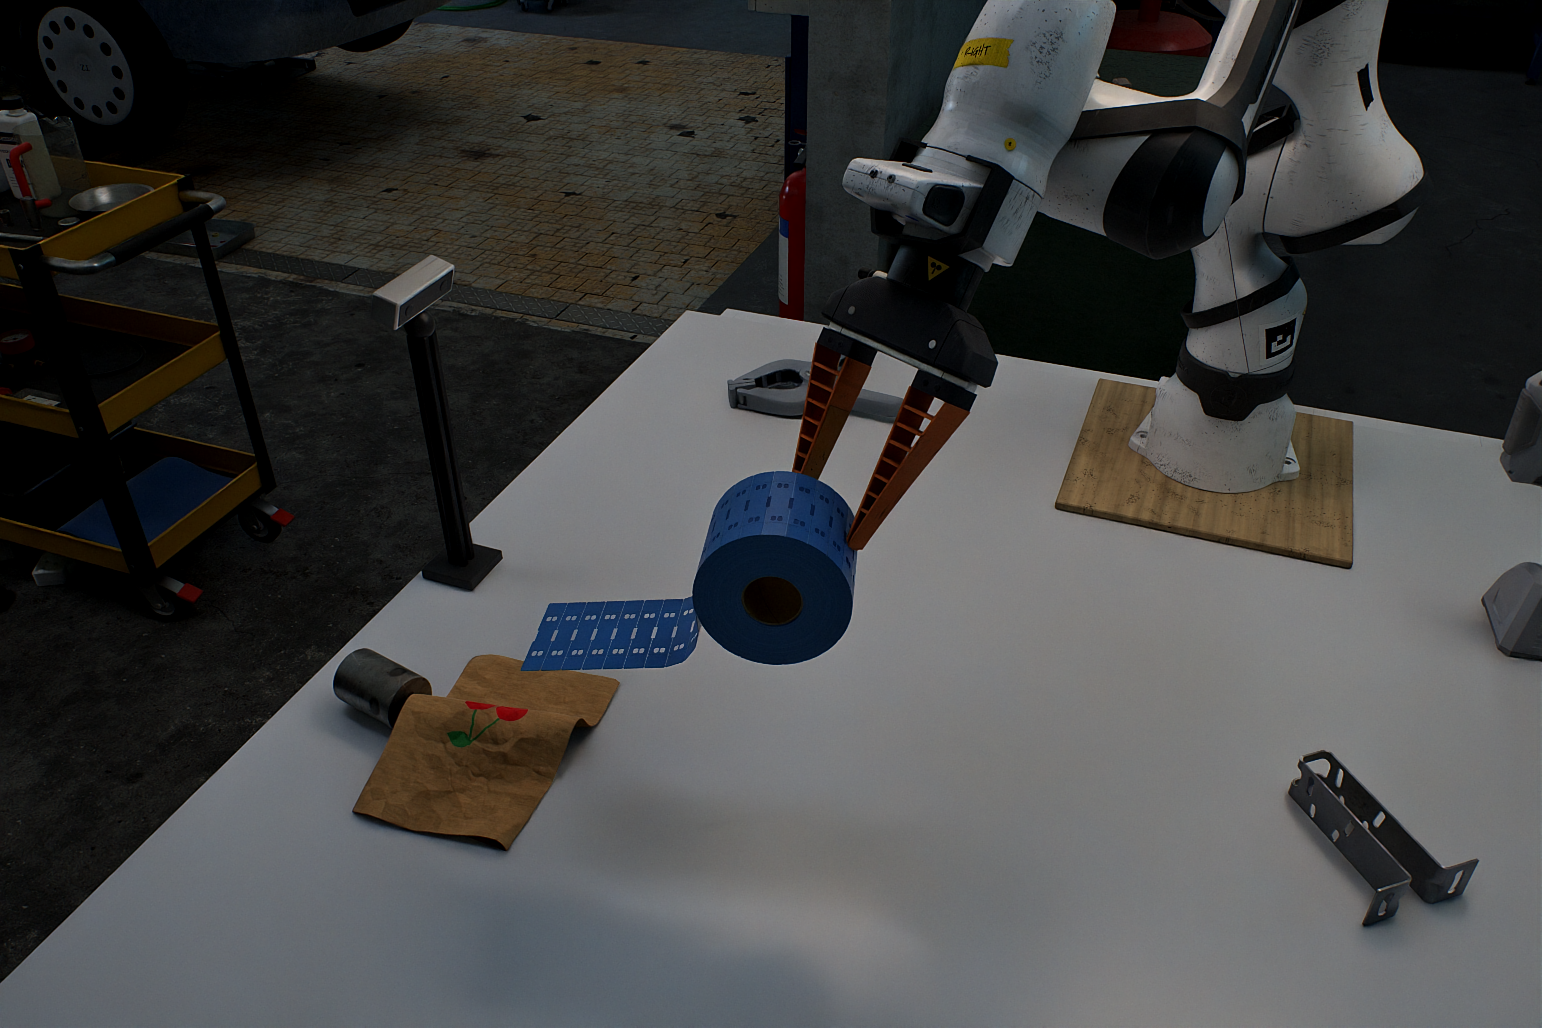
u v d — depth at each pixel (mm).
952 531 1324
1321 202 1171
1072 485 1378
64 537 2499
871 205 793
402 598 1233
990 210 763
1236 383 1301
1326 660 1152
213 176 4840
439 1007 859
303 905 930
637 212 4513
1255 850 970
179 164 4957
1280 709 1099
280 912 925
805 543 781
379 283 4007
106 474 2330
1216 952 893
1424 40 6425
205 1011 857
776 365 1567
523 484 1403
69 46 4338
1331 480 1385
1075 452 1435
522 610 1217
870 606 1220
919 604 1223
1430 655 1158
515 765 1029
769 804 1010
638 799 1015
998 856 966
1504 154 5001
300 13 4258
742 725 1085
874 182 749
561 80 5925
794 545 783
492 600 1230
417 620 1205
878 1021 849
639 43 6486
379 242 4292
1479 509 1355
